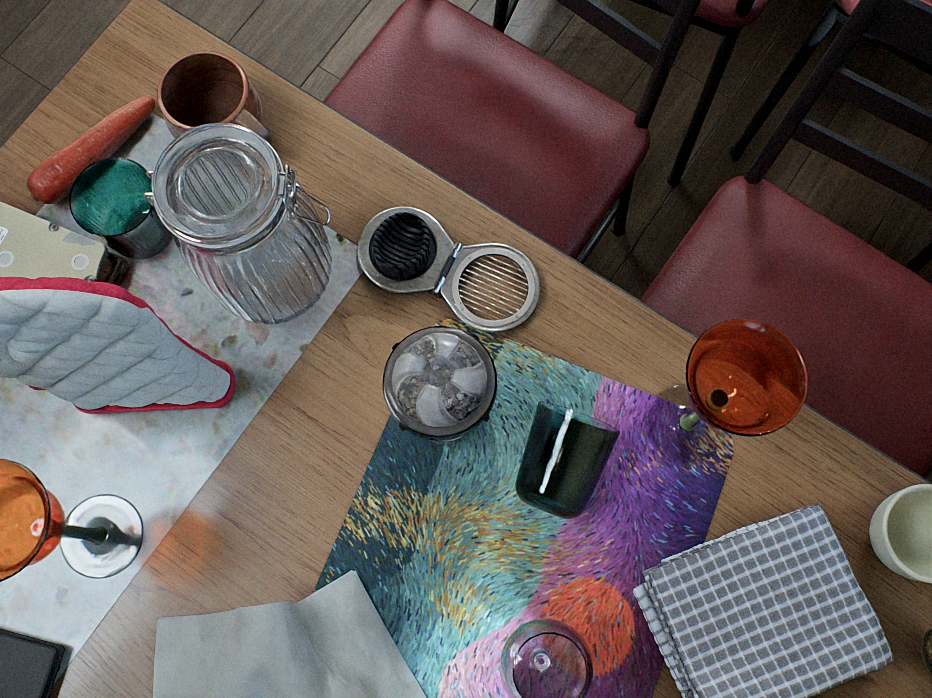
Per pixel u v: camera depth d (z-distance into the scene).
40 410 0.894
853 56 1.822
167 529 0.863
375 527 0.862
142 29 1.003
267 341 0.910
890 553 0.791
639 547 0.855
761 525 0.833
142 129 0.971
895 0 0.906
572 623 0.838
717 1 1.312
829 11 1.373
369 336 0.911
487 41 1.292
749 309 1.183
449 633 0.837
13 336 0.660
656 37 1.836
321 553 0.857
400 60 1.282
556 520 0.862
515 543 0.857
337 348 0.908
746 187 1.233
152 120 0.974
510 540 0.858
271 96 0.981
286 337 0.911
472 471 0.875
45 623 0.842
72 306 0.609
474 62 1.280
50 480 0.876
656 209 1.740
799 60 1.478
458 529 0.861
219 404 0.882
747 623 0.777
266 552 0.858
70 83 0.987
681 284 1.197
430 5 1.309
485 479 0.873
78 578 0.852
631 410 0.889
